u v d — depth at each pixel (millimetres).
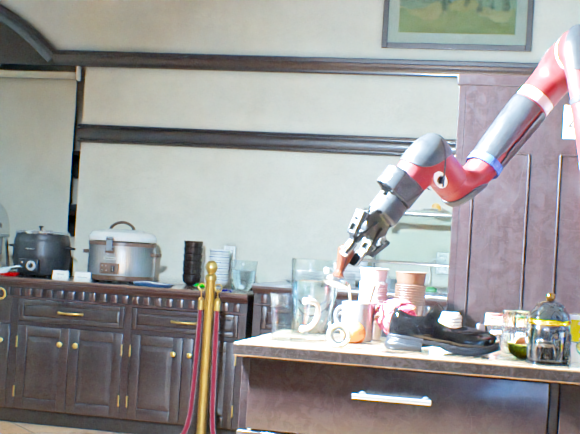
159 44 7300
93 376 6640
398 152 6946
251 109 7160
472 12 6879
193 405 6276
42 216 7412
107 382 6624
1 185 7479
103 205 7346
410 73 6925
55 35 7451
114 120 7348
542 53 6798
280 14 7140
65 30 7437
